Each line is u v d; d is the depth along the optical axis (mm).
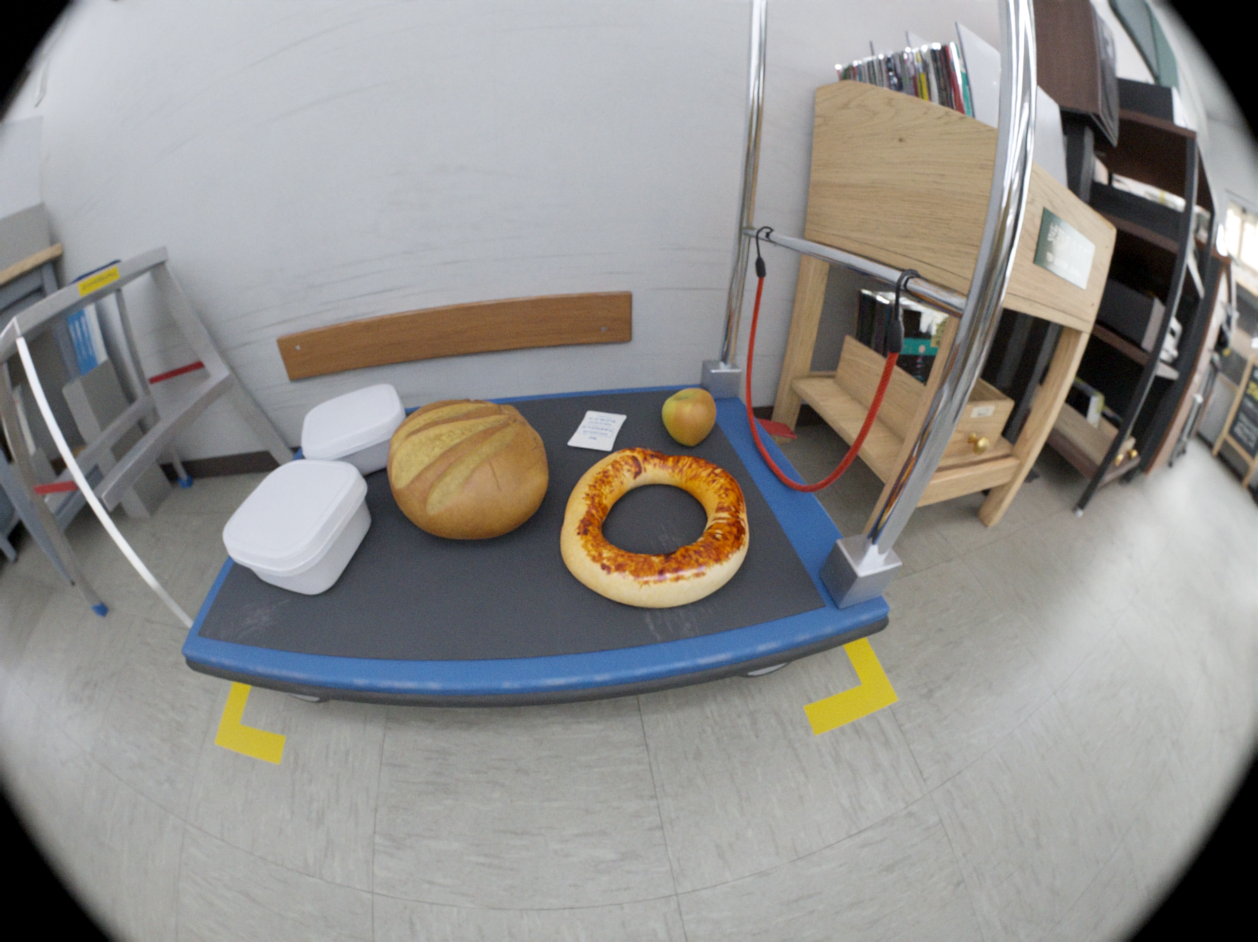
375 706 373
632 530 399
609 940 189
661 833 283
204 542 540
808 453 801
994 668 367
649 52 432
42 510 198
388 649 278
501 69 421
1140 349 394
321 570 303
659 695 413
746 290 689
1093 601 394
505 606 323
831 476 364
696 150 536
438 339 640
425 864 234
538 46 407
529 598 331
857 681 402
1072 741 229
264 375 615
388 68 378
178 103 254
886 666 412
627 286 659
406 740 346
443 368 690
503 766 338
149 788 157
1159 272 372
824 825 268
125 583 403
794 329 700
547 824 289
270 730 309
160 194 340
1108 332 450
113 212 297
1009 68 89
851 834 252
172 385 559
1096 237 255
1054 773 209
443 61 394
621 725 383
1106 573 430
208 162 356
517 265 610
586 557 331
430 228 547
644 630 307
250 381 614
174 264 430
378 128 433
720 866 249
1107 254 270
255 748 282
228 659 235
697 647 295
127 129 215
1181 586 304
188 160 334
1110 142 236
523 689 270
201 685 320
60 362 378
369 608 308
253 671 238
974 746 290
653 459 444
